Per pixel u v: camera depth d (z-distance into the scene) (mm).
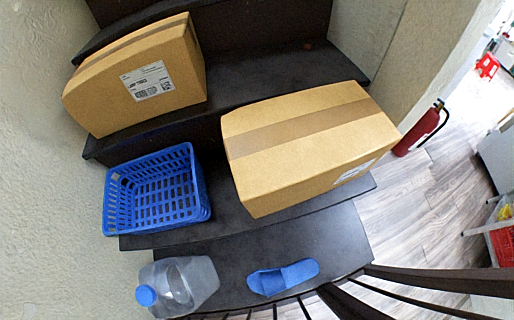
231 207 456
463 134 938
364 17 336
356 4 337
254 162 285
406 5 209
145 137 377
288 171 273
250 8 404
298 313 564
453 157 849
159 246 405
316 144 294
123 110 327
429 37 198
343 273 492
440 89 263
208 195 475
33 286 96
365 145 287
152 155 413
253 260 542
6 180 110
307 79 413
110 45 308
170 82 315
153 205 461
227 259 547
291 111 334
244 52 497
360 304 298
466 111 1071
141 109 345
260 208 333
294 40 529
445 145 904
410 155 894
